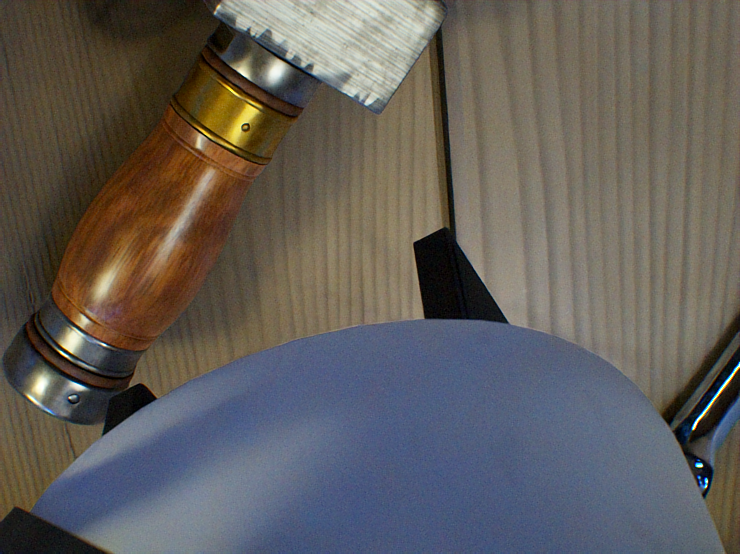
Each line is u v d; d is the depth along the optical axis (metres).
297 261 0.296
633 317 0.334
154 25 0.259
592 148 0.305
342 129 0.283
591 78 0.295
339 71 0.234
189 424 0.100
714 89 0.307
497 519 0.083
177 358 0.299
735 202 0.326
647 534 0.086
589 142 0.304
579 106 0.298
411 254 0.304
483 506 0.084
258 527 0.086
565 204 0.310
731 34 0.301
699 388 0.345
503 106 0.292
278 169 0.283
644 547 0.084
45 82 0.258
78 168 0.269
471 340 0.102
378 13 0.230
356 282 0.304
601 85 0.297
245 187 0.251
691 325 0.341
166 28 0.260
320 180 0.288
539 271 0.318
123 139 0.269
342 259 0.299
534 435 0.091
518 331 0.105
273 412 0.097
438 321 0.106
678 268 0.331
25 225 0.272
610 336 0.335
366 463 0.089
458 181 0.300
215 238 0.252
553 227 0.313
